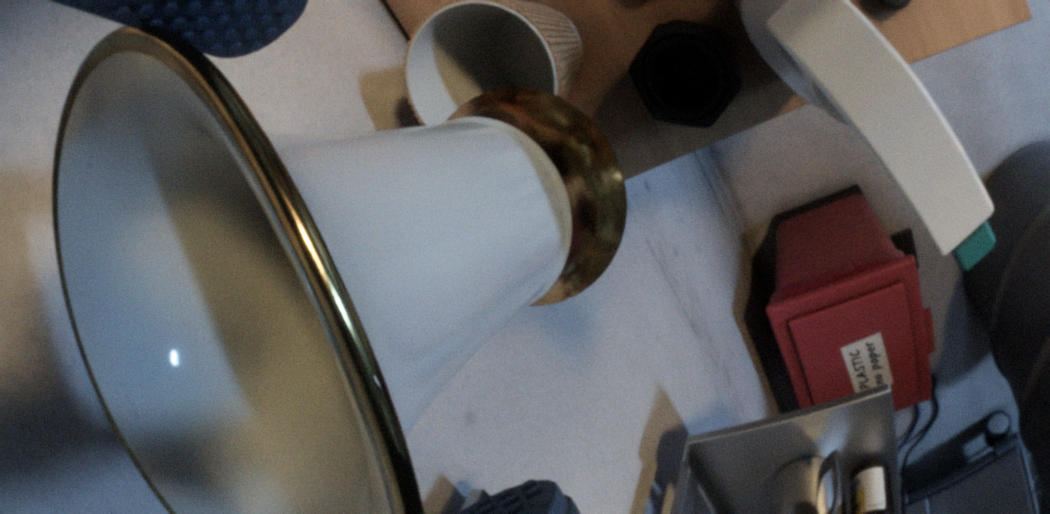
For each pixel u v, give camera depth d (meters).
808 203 1.215
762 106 0.350
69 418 0.150
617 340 0.562
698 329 0.796
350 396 0.066
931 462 1.448
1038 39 0.690
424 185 0.136
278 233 0.063
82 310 0.124
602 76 0.384
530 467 0.386
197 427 0.140
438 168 0.147
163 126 0.095
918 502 1.312
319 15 0.349
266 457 0.142
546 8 0.337
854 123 0.107
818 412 0.418
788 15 0.124
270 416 0.153
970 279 1.052
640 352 0.600
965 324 1.168
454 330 0.133
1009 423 1.145
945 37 0.258
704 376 0.759
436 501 0.305
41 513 0.121
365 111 0.363
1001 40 0.762
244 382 0.157
